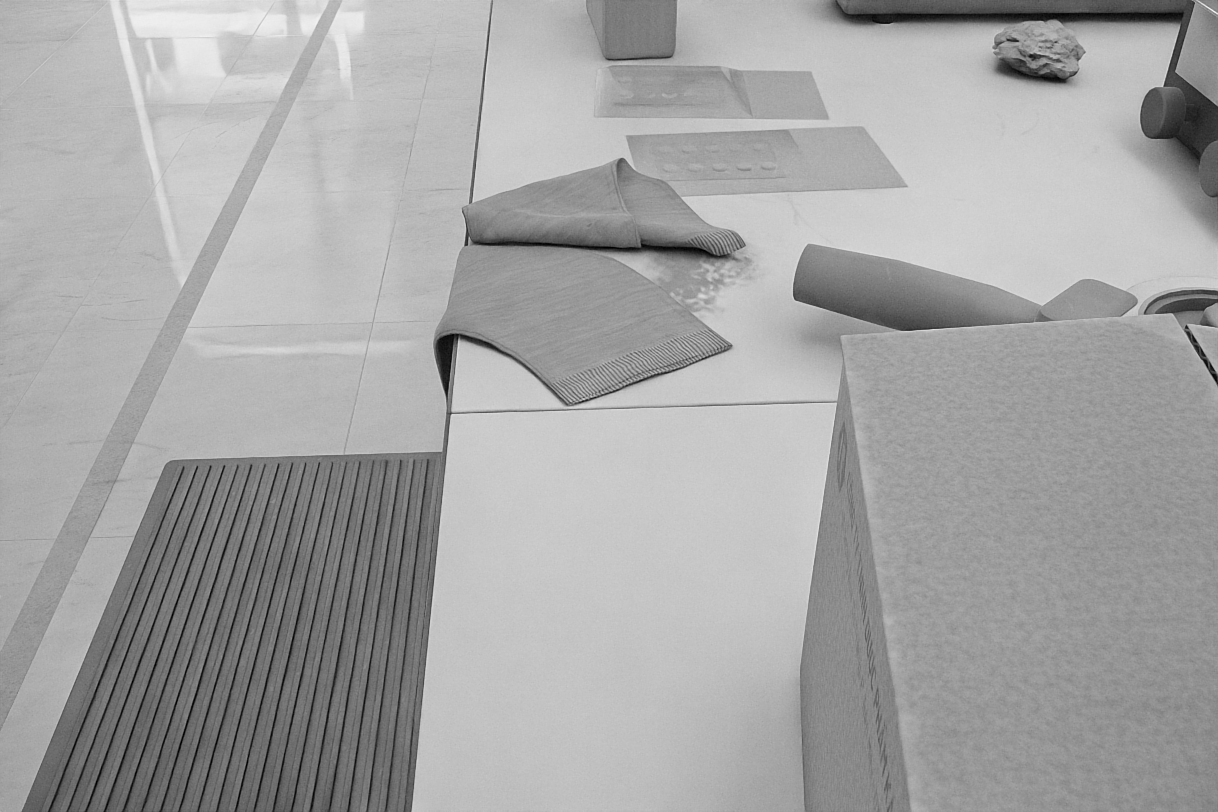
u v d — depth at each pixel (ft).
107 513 5.691
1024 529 0.789
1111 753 0.633
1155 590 0.727
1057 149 2.516
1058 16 3.329
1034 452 0.855
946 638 0.719
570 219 2.098
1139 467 0.825
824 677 1.030
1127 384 0.908
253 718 4.620
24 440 6.181
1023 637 0.710
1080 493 0.811
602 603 1.377
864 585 0.840
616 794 1.157
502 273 2.020
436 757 1.193
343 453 6.099
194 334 7.073
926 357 0.977
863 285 1.774
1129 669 0.679
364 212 8.473
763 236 2.165
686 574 1.418
